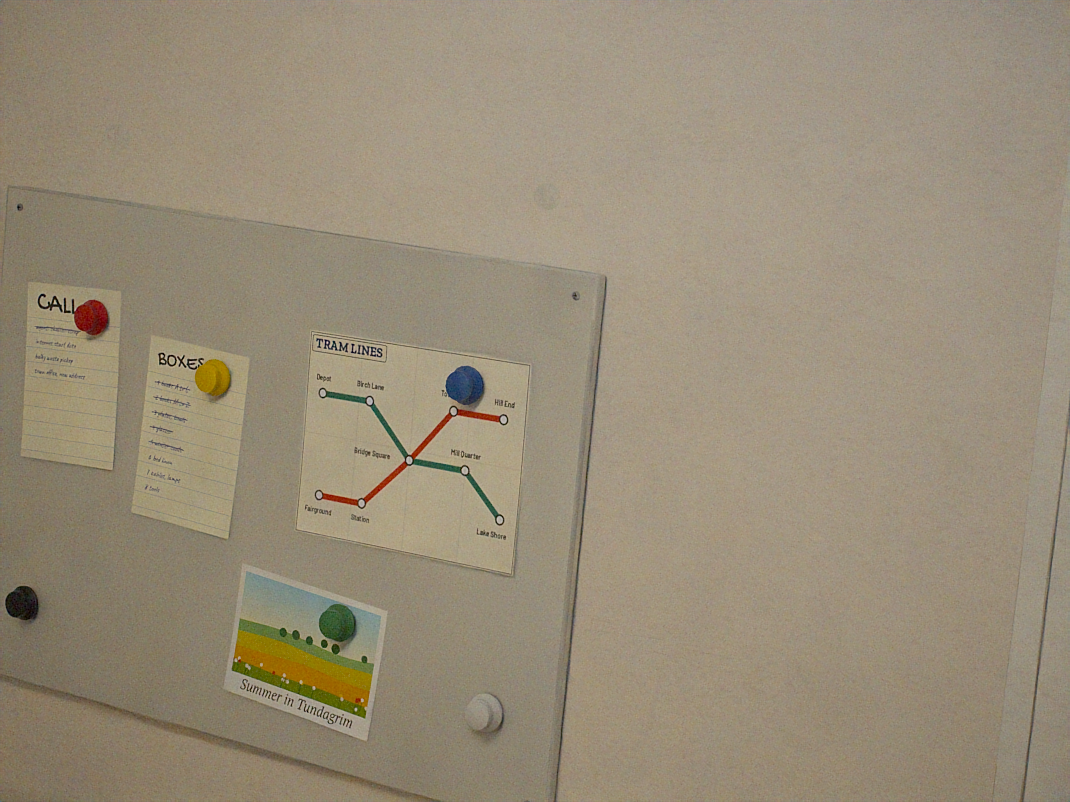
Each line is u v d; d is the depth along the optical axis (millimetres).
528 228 2054
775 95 1931
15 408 2343
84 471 2302
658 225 1991
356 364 2136
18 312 2335
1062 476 1814
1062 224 1801
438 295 2089
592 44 2014
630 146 2000
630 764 2029
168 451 2248
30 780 2374
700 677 1992
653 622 2011
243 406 2202
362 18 2130
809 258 1923
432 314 2093
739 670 1973
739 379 1960
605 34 2007
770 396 1947
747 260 1951
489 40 2064
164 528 2256
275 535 2191
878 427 1901
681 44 1972
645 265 1999
